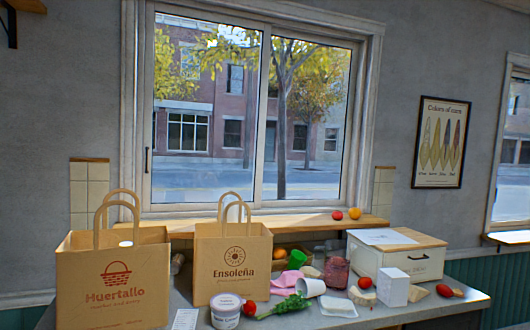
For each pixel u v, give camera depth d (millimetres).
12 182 1235
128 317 946
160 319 986
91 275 891
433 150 1964
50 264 1314
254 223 1330
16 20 1178
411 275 1375
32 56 1208
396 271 1235
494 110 2110
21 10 1173
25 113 1222
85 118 1294
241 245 1131
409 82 1838
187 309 1096
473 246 2202
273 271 1441
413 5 1783
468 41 1957
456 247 2144
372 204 1843
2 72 1182
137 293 948
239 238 1126
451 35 1904
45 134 1253
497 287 2332
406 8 1769
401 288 1189
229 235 1308
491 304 2331
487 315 2331
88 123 1299
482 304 1300
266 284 1173
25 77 1208
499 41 2049
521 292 2441
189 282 1299
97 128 1313
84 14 1249
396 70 1796
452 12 1885
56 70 1240
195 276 1102
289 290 1244
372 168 1822
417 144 1897
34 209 1271
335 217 1613
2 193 1228
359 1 1662
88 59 1272
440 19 1861
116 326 936
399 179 1900
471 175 2109
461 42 1938
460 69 1962
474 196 2144
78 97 1276
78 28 1248
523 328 2501
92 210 1337
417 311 1175
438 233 2069
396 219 1930
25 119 1224
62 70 1246
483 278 2264
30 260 1288
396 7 1745
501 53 2068
